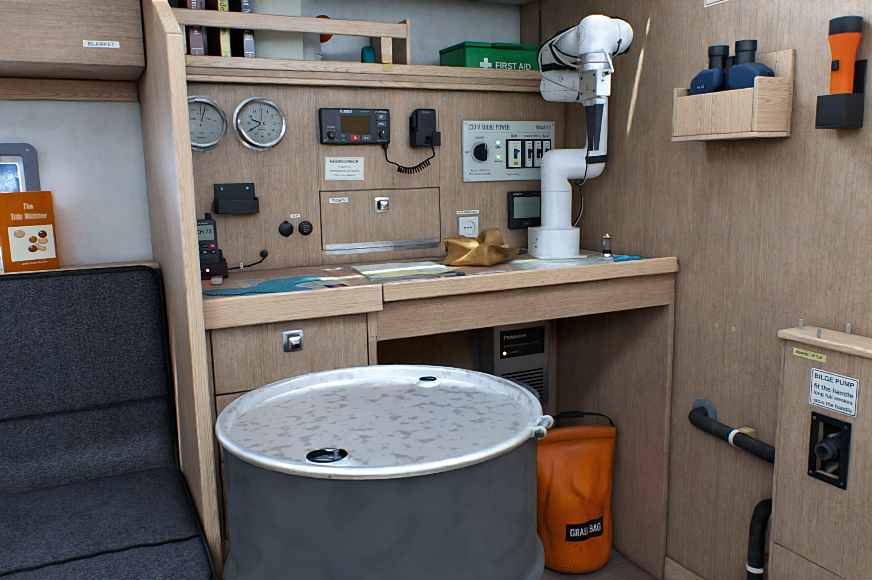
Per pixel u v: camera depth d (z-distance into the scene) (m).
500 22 2.302
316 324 1.428
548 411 2.296
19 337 1.496
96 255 1.788
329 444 0.998
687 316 1.792
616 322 2.006
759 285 1.591
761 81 1.433
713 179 1.680
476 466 0.913
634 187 1.921
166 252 1.519
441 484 0.891
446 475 0.892
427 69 1.921
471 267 1.808
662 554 1.932
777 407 1.578
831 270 1.434
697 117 1.575
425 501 0.887
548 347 2.157
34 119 1.691
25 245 1.603
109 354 1.572
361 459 0.945
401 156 1.956
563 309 1.680
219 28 1.721
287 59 1.764
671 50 1.760
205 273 1.681
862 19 1.314
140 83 1.707
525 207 2.127
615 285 1.735
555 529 1.961
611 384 2.050
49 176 1.720
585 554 1.968
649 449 1.931
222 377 1.363
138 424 1.611
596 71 1.653
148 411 1.620
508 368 2.106
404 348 2.048
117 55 1.497
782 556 1.496
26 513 1.375
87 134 1.742
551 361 2.274
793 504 1.460
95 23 1.472
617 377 2.023
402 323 1.508
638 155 1.896
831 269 1.434
